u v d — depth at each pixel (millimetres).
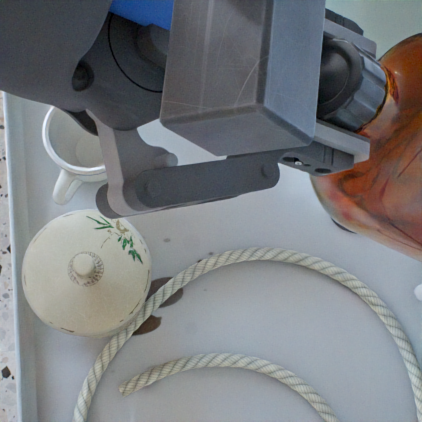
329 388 661
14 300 645
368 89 331
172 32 228
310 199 694
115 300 574
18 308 646
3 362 1498
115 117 283
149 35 283
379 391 661
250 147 231
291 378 653
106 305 573
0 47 257
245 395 658
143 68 290
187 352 665
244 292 676
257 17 213
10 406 1482
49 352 663
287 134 220
